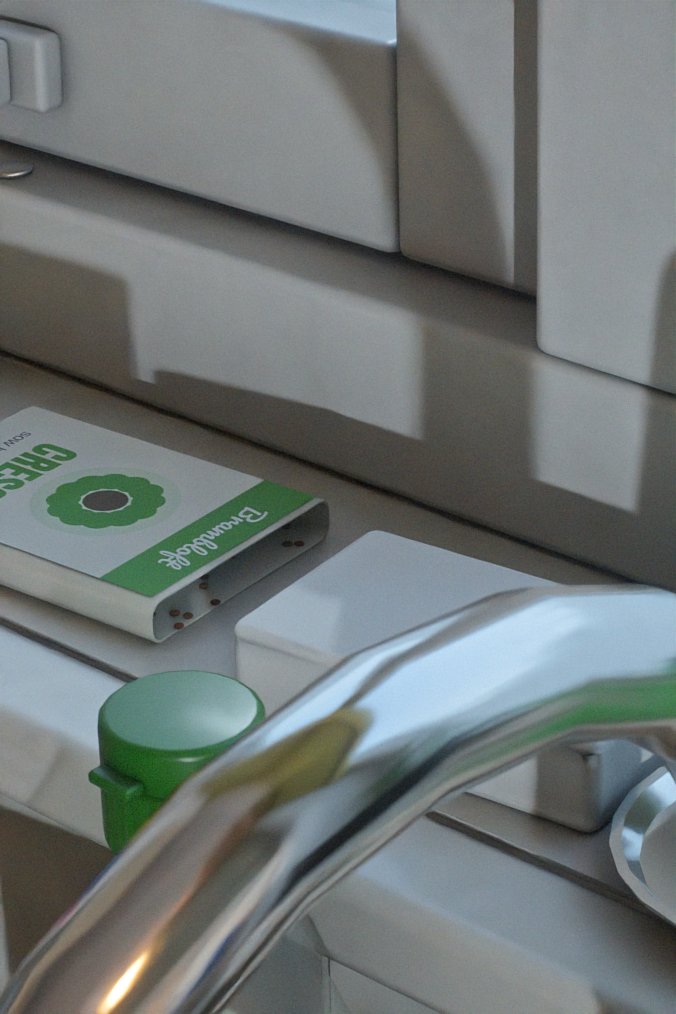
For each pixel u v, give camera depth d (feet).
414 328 2.391
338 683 1.180
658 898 1.892
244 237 2.563
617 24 2.128
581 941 1.885
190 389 2.612
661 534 2.287
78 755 2.123
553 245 2.252
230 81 2.535
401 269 2.484
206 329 2.568
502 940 1.890
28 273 2.711
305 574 2.362
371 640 2.094
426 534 2.421
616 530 2.319
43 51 2.646
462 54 2.339
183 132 2.600
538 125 2.220
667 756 1.381
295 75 2.477
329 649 2.084
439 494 2.443
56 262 2.677
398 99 2.408
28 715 2.168
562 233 2.241
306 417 2.520
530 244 2.366
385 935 1.946
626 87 2.144
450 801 2.045
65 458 2.479
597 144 2.184
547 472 2.347
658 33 2.105
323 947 1.998
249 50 2.504
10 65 2.675
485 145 2.359
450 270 2.443
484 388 2.361
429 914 1.923
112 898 1.101
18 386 2.719
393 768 1.158
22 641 2.271
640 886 1.880
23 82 2.671
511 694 1.211
